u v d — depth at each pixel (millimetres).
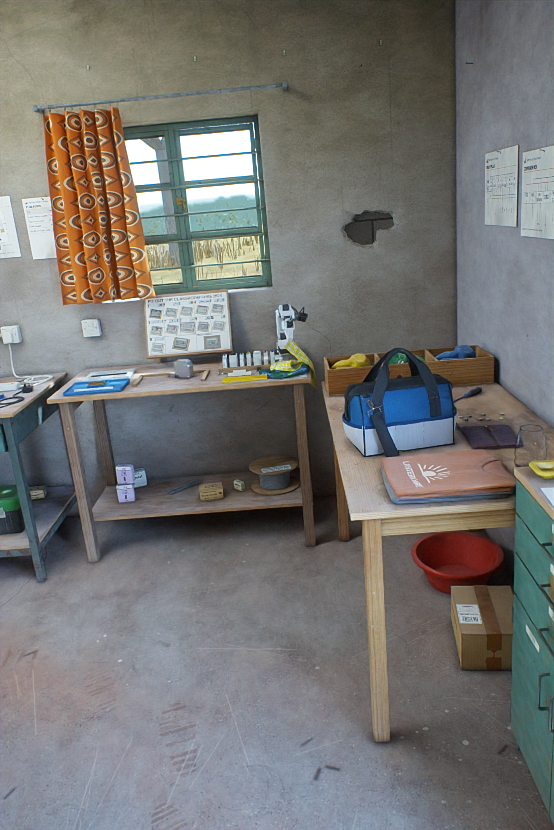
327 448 3670
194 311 3371
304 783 1900
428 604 2682
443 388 2142
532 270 2336
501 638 2234
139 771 1991
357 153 3217
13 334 3448
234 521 3554
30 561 3319
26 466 3713
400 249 3349
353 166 3234
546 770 1649
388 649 2434
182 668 2430
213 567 3108
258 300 3429
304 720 2133
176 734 2121
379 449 2129
